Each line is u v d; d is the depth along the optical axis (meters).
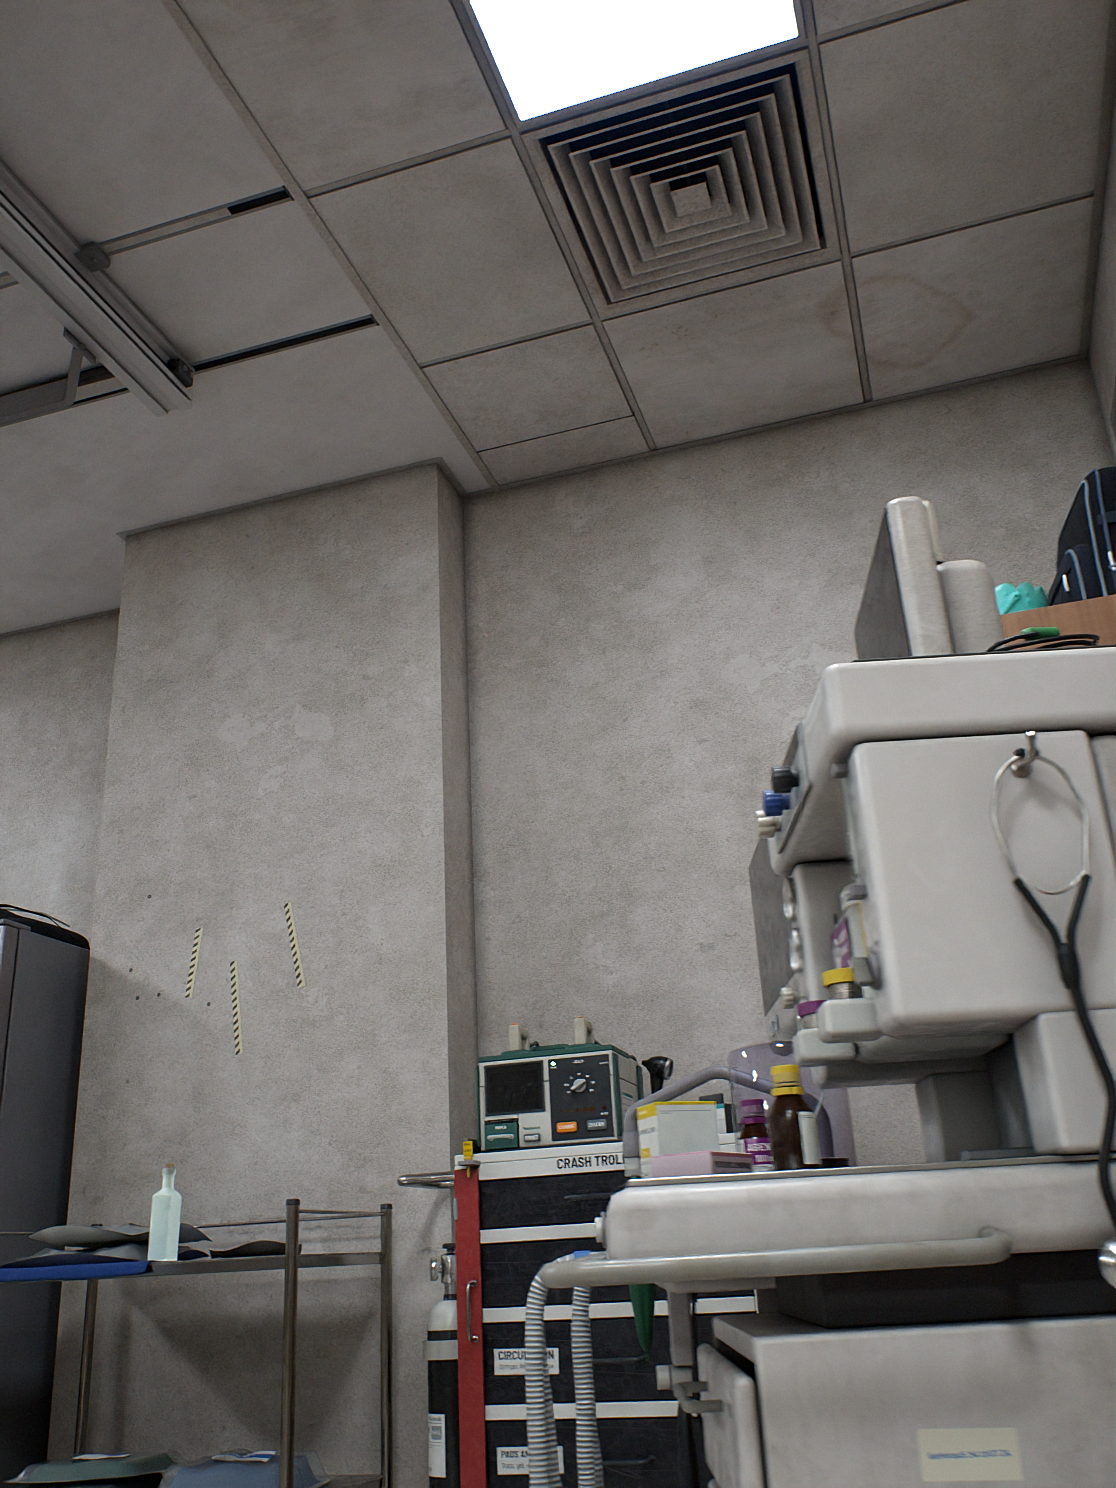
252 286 2.938
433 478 3.604
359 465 3.614
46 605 4.262
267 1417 2.838
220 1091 3.150
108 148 2.560
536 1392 1.631
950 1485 1.094
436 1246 2.855
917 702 1.334
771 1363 1.134
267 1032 3.166
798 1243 1.144
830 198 2.781
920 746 1.318
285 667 3.535
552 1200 2.543
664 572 3.501
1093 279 3.059
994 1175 1.164
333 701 3.446
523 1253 2.525
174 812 3.481
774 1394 1.125
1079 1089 1.187
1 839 4.144
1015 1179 1.160
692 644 3.399
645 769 3.316
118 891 3.448
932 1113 1.610
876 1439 1.109
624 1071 2.788
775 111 2.558
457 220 2.787
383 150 2.602
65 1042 3.361
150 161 2.595
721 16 2.354
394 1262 2.871
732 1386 1.142
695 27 2.373
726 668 3.345
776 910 2.001
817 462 3.473
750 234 2.883
